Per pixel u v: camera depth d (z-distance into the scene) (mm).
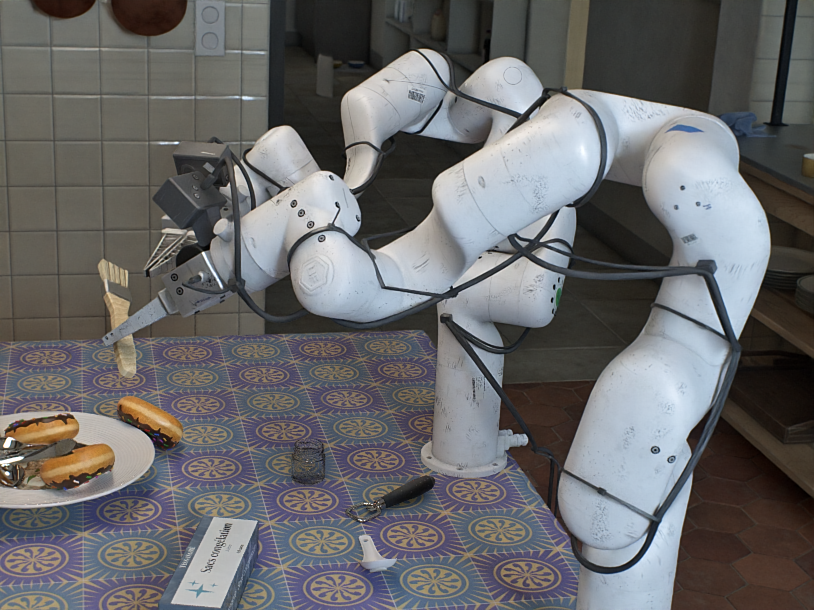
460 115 2035
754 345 4563
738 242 1199
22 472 1815
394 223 6254
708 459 3908
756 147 3613
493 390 1937
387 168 7348
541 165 1234
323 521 1801
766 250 1223
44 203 3899
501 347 1894
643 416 1218
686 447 1355
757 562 3338
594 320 5055
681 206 1194
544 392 4344
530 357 4646
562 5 7051
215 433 2055
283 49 7137
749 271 1224
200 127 3929
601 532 1267
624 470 1239
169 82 3870
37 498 1747
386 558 1715
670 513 1355
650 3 5548
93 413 2105
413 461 1994
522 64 1973
